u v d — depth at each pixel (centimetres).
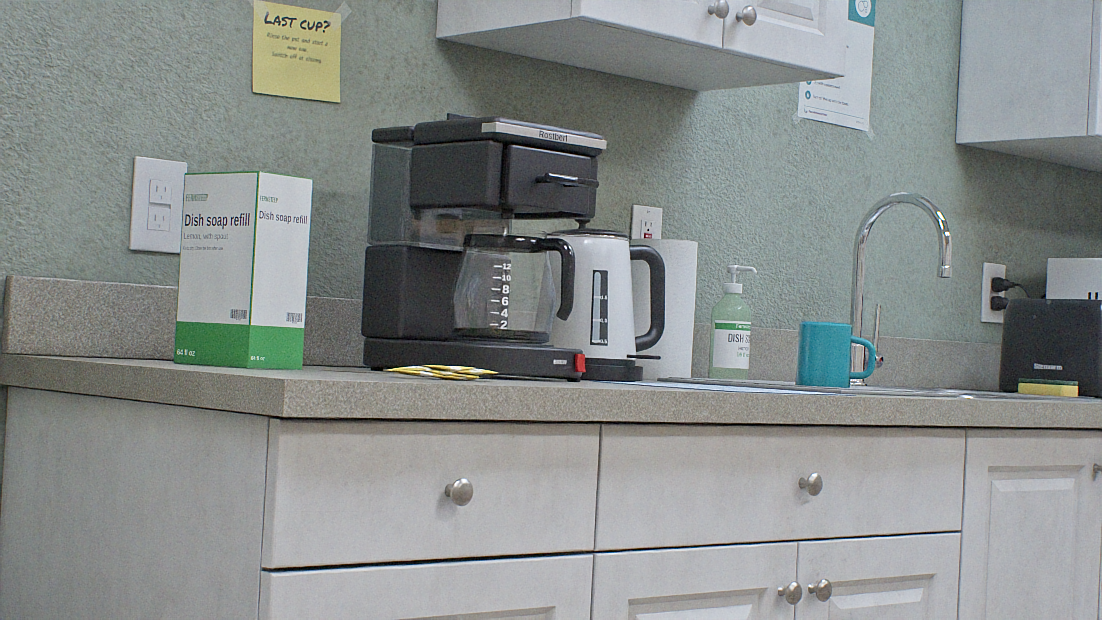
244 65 246.6
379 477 187.5
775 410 227.7
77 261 229.9
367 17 260.9
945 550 258.4
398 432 189.2
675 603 220.4
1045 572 277.1
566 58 282.2
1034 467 274.7
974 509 263.3
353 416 182.0
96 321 229.7
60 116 227.8
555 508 205.1
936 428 256.4
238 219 215.0
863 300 343.5
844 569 242.2
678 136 306.9
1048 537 277.5
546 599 204.4
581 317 255.4
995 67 357.0
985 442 264.9
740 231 318.5
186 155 240.6
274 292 215.6
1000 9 356.9
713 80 296.9
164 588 193.2
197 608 188.1
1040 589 276.2
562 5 248.8
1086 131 341.3
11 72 223.2
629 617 214.9
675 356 285.9
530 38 265.5
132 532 198.9
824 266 335.1
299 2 252.6
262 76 248.3
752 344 318.3
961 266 365.8
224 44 244.3
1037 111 349.4
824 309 335.3
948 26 360.9
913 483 252.7
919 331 356.2
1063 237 392.3
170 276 239.3
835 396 236.1
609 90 295.2
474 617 197.6
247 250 213.7
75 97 229.2
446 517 193.9
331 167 257.0
